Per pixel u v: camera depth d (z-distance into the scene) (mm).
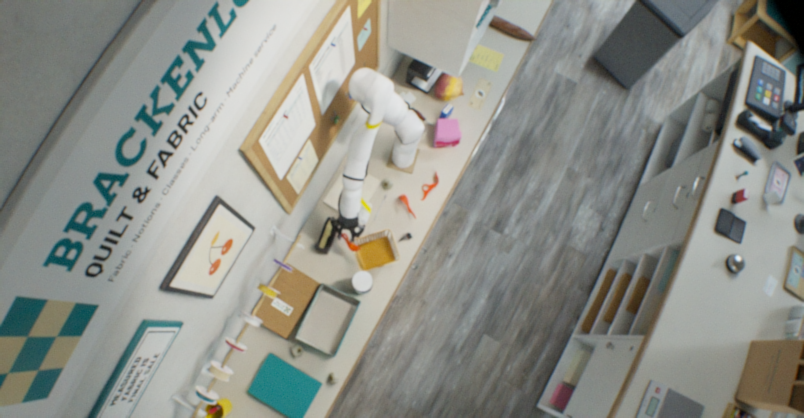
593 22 2880
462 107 1858
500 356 2556
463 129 1841
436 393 2543
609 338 2031
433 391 2546
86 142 544
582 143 2739
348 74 1355
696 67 2783
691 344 1637
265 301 1742
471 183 2739
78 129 521
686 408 1555
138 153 651
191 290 1097
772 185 1711
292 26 871
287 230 1652
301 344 1734
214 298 1317
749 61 1821
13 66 418
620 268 2300
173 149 727
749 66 1817
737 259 1635
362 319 1735
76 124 514
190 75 667
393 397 2554
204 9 614
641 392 1621
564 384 2403
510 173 2734
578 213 2667
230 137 925
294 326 1728
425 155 1832
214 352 1589
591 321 2416
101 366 899
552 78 2825
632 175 2685
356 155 1296
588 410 1873
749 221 1700
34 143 494
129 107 583
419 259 2679
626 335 1894
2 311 542
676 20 2138
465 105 1859
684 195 1977
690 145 2250
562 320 2567
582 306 2573
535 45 2872
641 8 2260
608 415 1644
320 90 1212
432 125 1843
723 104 1945
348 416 2552
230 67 754
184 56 631
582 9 2902
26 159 494
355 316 1739
